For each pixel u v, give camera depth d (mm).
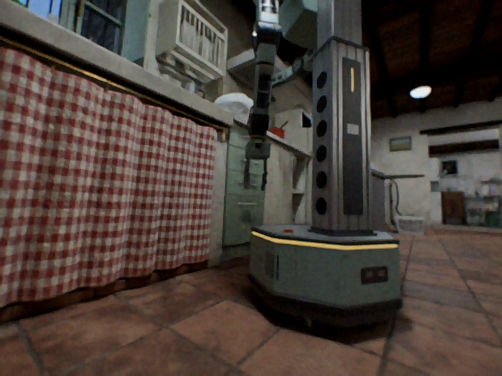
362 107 768
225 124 1285
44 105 673
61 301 714
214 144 1187
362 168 741
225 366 484
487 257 1753
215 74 1872
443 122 4541
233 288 928
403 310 783
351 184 718
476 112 4267
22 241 643
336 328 651
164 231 987
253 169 1535
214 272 1132
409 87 3504
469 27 2574
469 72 3098
